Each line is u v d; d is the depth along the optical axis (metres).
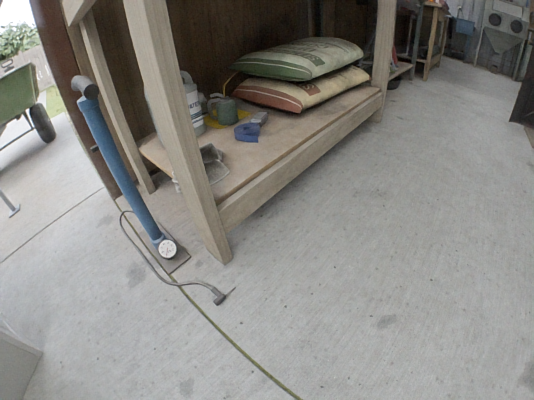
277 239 0.753
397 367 0.430
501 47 2.815
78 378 0.408
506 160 0.998
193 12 0.840
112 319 0.553
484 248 0.628
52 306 0.561
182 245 0.755
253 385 0.438
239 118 0.939
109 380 0.421
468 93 1.898
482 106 1.632
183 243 0.761
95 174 1.139
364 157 1.062
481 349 0.404
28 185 1.151
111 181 0.914
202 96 0.930
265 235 0.769
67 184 1.097
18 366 0.342
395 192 0.874
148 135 0.914
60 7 0.465
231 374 0.458
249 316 0.570
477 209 0.761
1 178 1.310
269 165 0.695
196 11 0.847
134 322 0.552
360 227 0.762
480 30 3.123
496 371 0.347
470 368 0.378
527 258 0.557
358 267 0.652
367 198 0.861
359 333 0.510
